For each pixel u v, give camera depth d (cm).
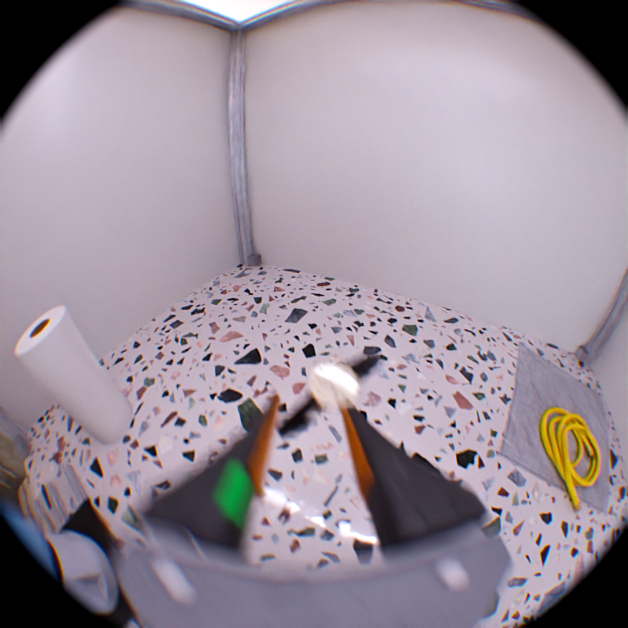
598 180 16.4
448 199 44.0
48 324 15.0
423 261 56.0
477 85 22.8
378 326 52.6
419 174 44.0
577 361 37.4
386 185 49.4
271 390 37.8
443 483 5.1
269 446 9.6
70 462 17.4
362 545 17.4
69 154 17.1
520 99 19.0
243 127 53.5
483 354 43.9
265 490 23.6
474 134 31.4
